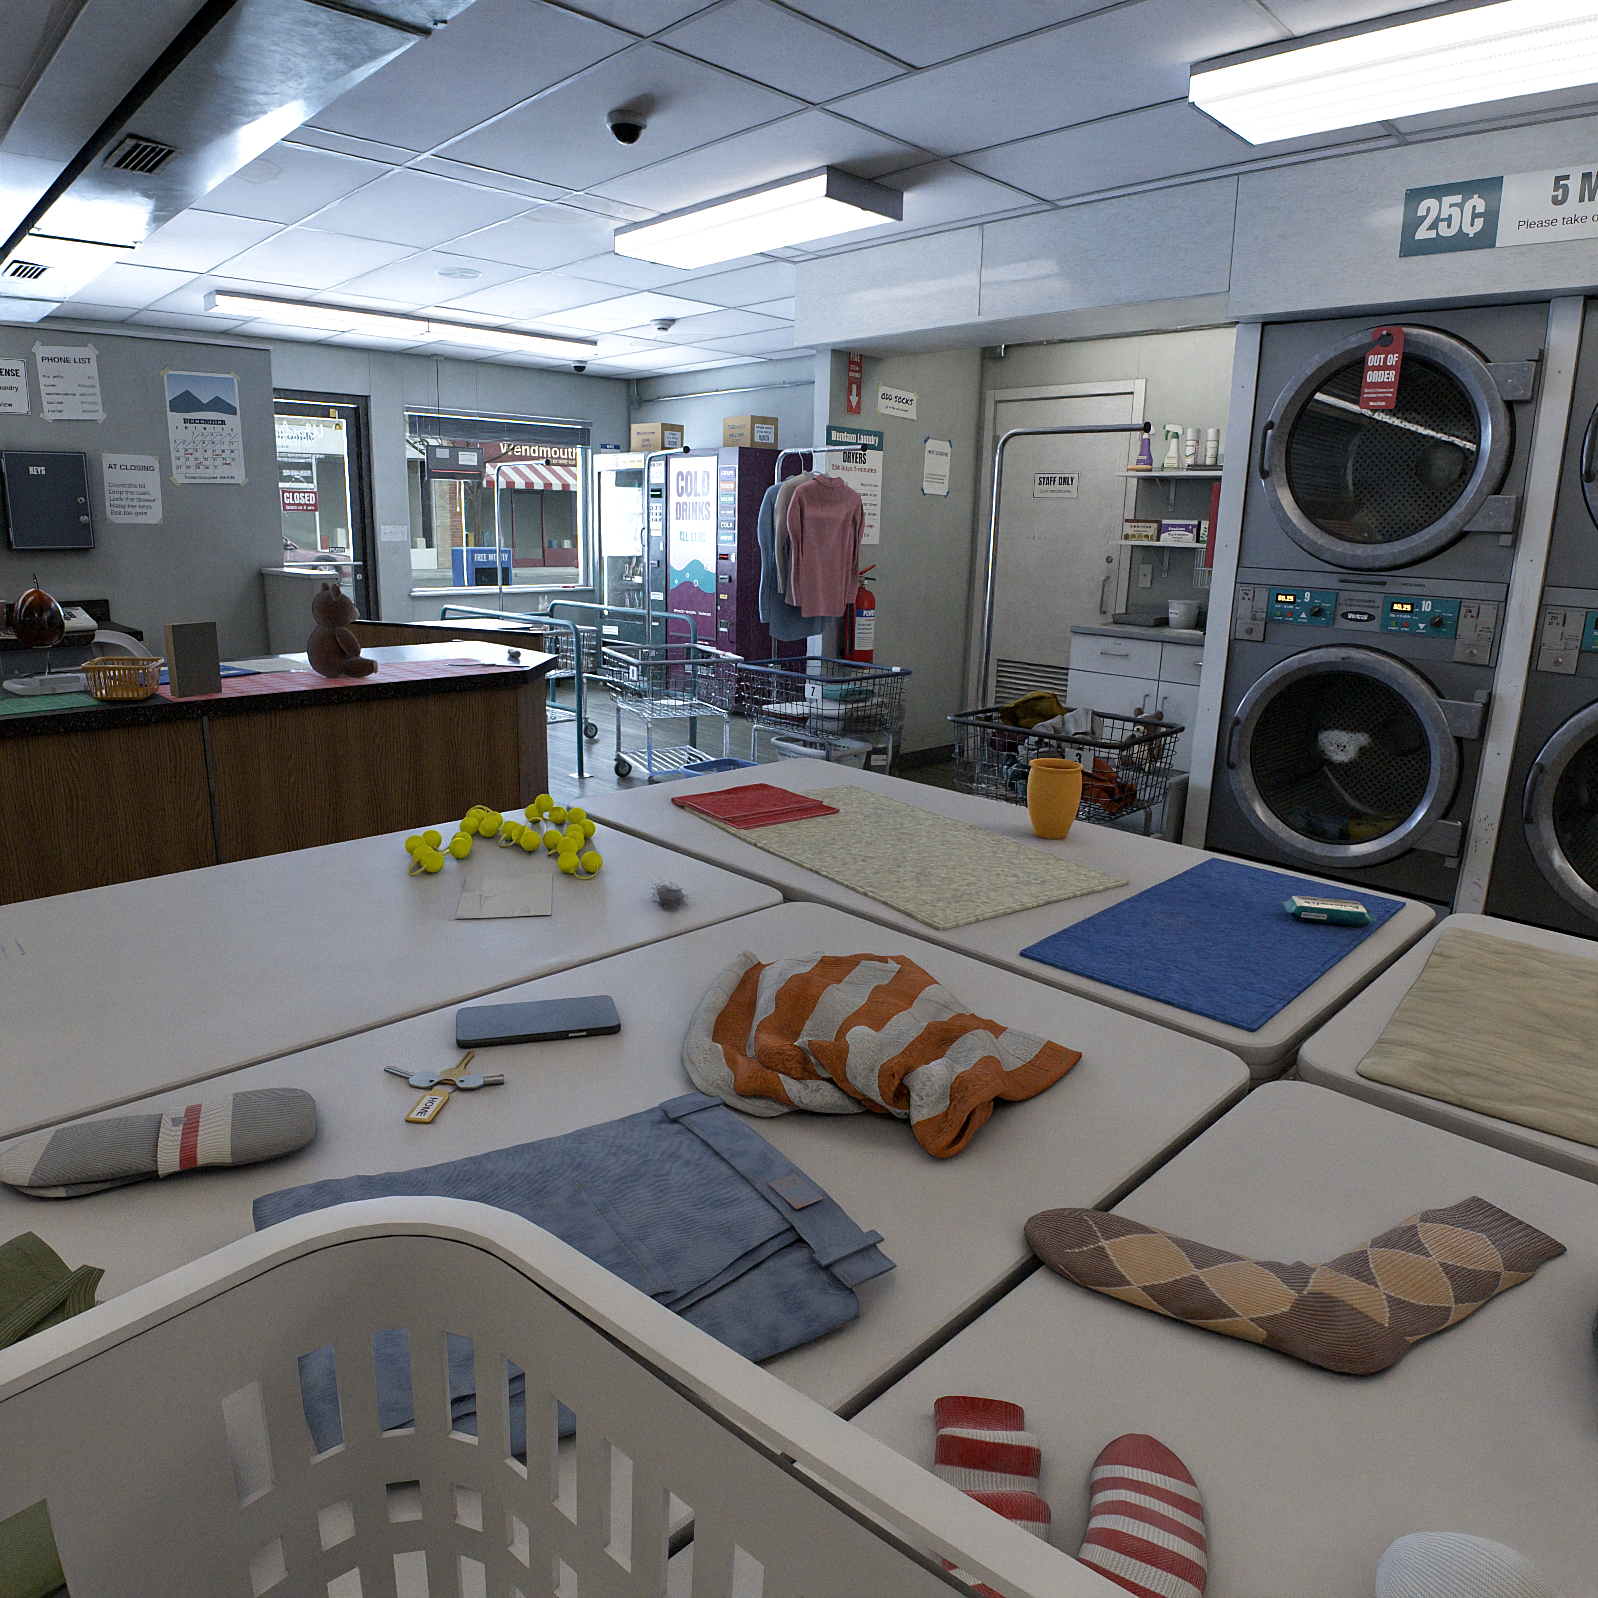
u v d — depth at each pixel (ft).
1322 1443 1.810
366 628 14.059
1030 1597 0.722
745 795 6.101
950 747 20.523
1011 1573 0.739
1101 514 17.809
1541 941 4.207
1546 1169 2.634
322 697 8.350
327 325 21.548
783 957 3.925
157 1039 3.159
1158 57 8.486
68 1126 2.592
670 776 18.797
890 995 3.317
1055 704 12.501
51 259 12.821
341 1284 1.090
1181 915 4.404
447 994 3.541
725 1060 3.029
